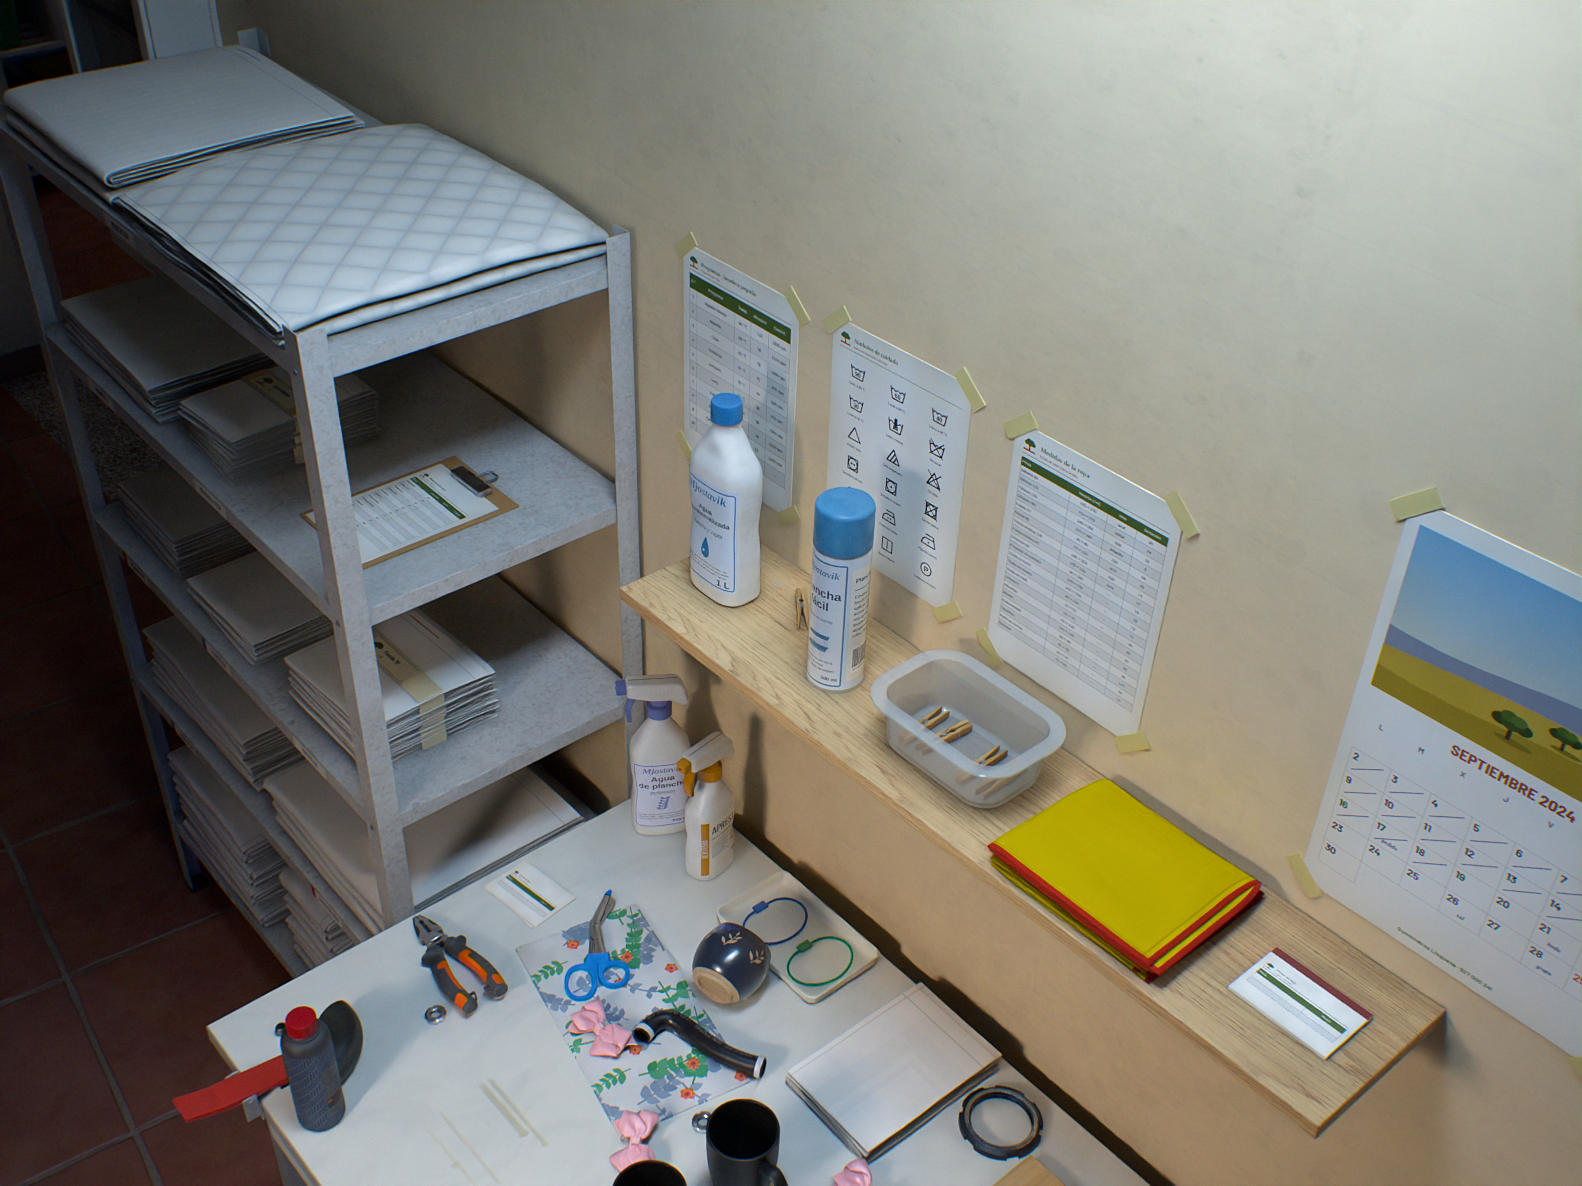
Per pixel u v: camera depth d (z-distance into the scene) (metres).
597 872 2.297
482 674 2.382
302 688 2.414
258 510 2.229
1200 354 1.441
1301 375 1.368
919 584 1.874
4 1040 3.076
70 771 3.670
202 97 2.328
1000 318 1.614
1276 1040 1.474
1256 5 1.271
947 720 1.819
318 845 2.605
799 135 1.741
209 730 2.885
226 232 2.000
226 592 2.597
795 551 2.045
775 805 2.326
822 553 1.751
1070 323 1.545
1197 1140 1.870
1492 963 1.446
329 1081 1.905
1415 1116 1.591
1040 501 1.667
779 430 1.970
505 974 2.146
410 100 2.366
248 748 2.748
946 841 1.670
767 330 1.913
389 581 2.104
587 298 2.197
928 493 1.800
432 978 2.137
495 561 2.159
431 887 2.501
